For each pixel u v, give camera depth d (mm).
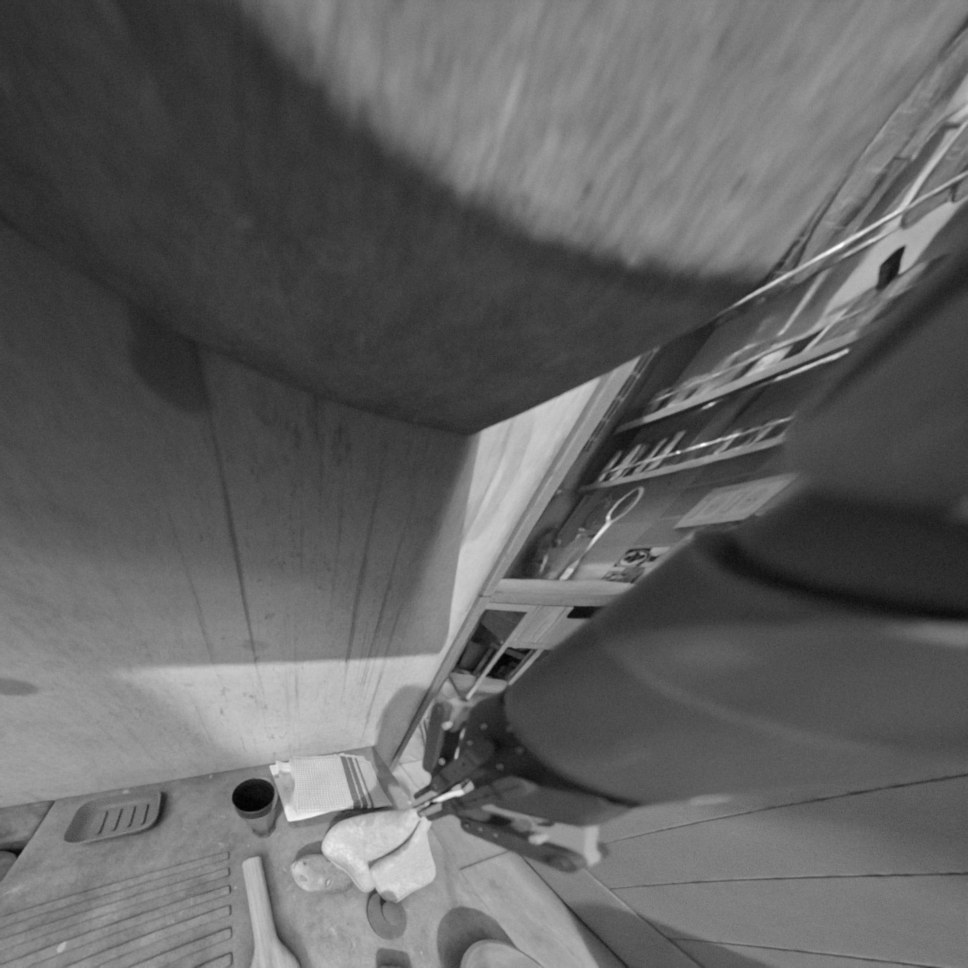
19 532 200
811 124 117
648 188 108
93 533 206
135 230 120
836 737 55
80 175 112
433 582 317
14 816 371
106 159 104
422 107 86
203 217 107
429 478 244
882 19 112
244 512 219
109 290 156
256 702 372
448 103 87
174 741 380
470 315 122
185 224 111
